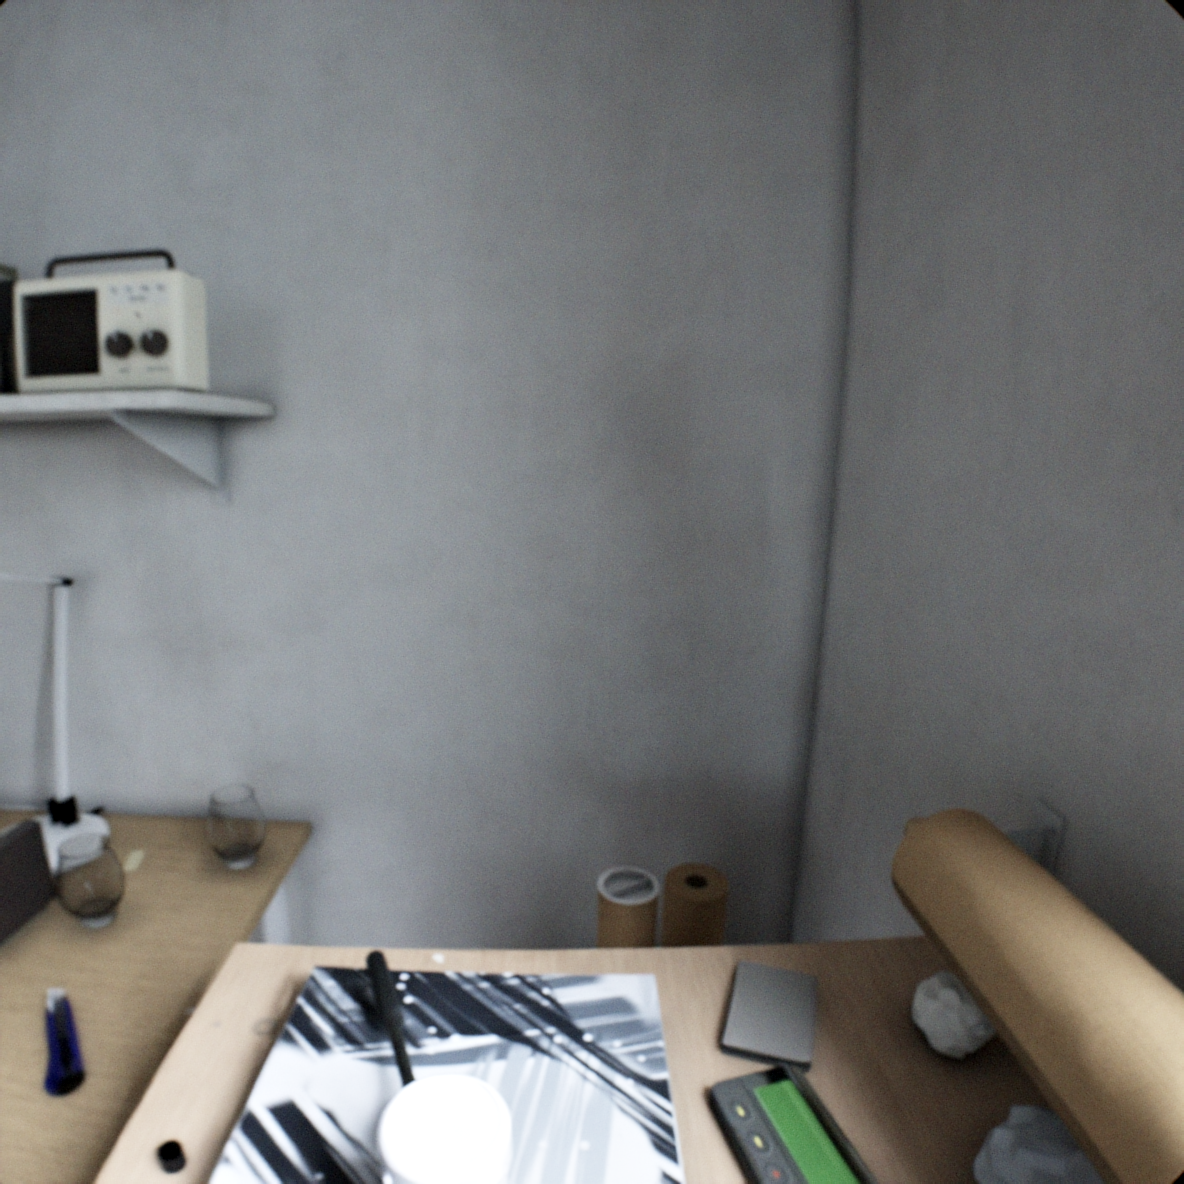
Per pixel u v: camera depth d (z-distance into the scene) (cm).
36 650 110.4
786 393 107.9
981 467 71.5
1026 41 58.8
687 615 114.3
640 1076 49.2
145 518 107.1
